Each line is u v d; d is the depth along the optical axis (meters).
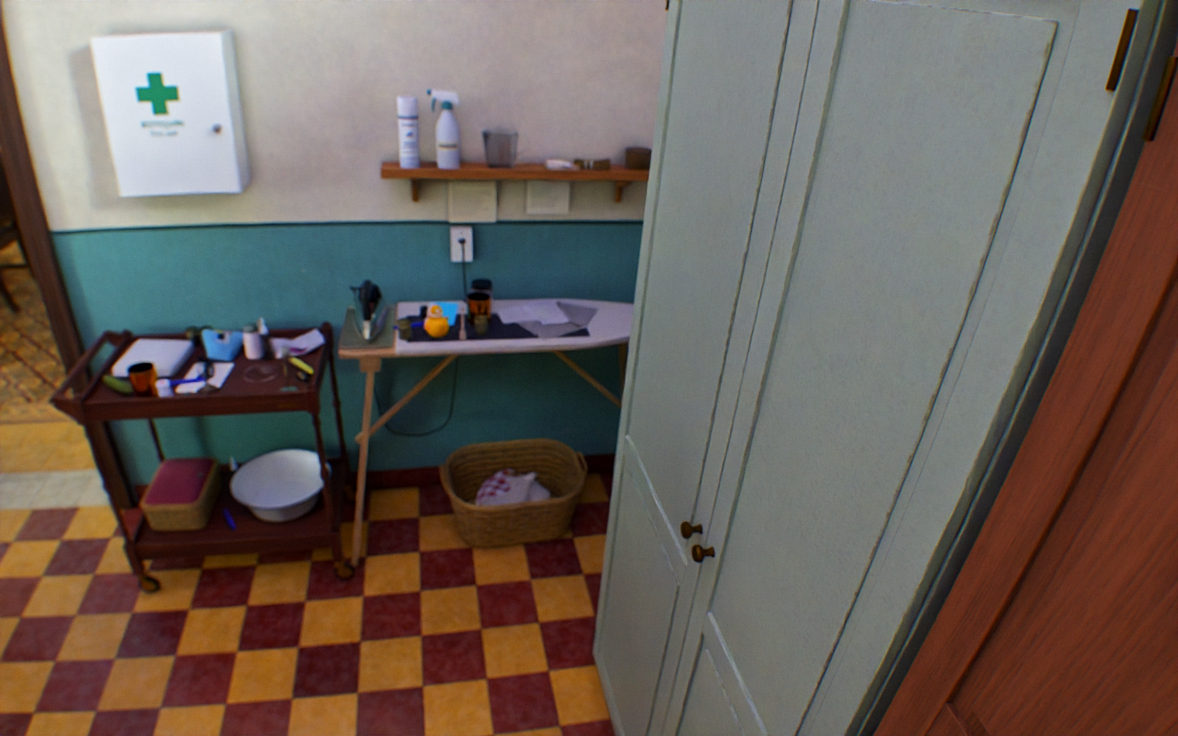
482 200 2.324
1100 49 0.434
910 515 0.676
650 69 2.218
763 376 0.975
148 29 1.861
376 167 2.207
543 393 2.784
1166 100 0.391
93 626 2.136
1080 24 0.447
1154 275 0.414
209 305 2.325
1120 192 0.468
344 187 2.219
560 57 2.146
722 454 1.125
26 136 1.922
